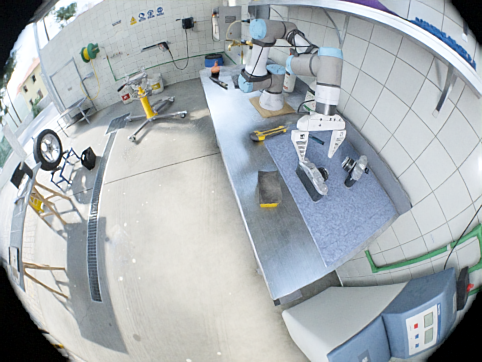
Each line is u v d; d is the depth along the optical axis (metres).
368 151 0.560
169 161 1.701
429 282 0.194
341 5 0.256
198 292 0.958
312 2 0.343
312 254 0.383
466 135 0.141
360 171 0.459
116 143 1.892
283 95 0.759
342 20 0.466
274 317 0.849
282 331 0.768
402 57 0.303
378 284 0.587
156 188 1.491
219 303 0.916
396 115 0.440
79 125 2.315
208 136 1.944
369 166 0.571
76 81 1.756
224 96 0.848
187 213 1.355
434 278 0.184
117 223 1.223
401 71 0.338
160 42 2.096
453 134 0.200
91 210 1.269
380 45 0.368
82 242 1.011
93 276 0.877
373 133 0.588
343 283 0.947
